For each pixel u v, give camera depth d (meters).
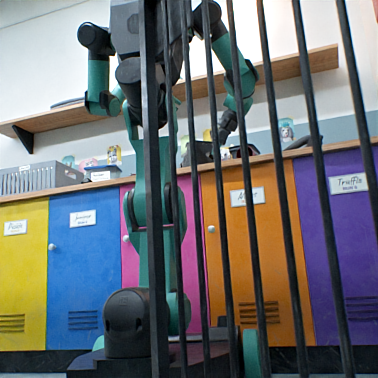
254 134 2.391
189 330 1.806
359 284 1.617
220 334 1.440
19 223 2.239
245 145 0.648
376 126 2.171
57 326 2.031
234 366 0.619
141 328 1.017
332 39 2.351
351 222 1.674
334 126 2.245
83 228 2.099
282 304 1.698
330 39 2.355
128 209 1.389
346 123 2.226
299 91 2.353
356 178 1.700
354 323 1.594
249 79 1.684
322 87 2.313
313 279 1.678
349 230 1.670
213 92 0.729
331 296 1.642
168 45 0.874
